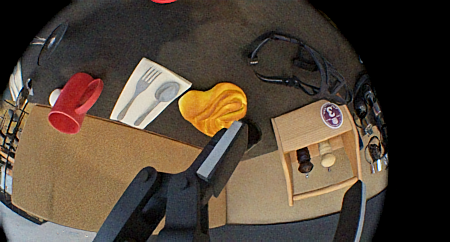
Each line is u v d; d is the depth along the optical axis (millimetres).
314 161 678
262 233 993
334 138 231
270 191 951
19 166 259
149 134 961
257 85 217
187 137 439
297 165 797
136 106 279
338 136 217
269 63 159
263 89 224
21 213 1602
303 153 278
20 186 246
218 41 138
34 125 374
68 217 474
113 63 160
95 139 694
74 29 55
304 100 218
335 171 510
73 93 142
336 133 159
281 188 877
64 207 472
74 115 151
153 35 125
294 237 732
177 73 204
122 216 52
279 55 135
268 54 141
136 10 75
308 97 204
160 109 296
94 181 637
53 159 479
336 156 513
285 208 811
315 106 207
